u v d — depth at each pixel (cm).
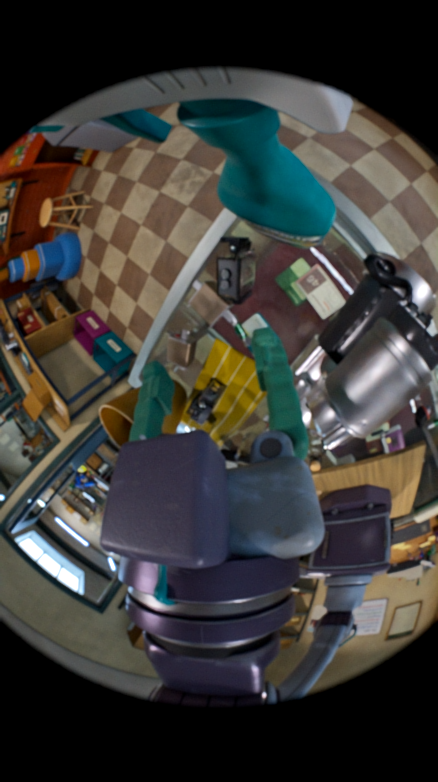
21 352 113.1
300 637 74.9
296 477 5.2
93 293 158.9
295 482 5.1
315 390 16.6
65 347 168.7
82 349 182.2
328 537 31.6
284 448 7.2
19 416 262.6
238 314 75.4
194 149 58.9
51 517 387.2
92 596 140.4
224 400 38.2
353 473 33.8
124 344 177.6
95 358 180.0
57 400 113.0
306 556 192.7
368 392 10.8
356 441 84.3
